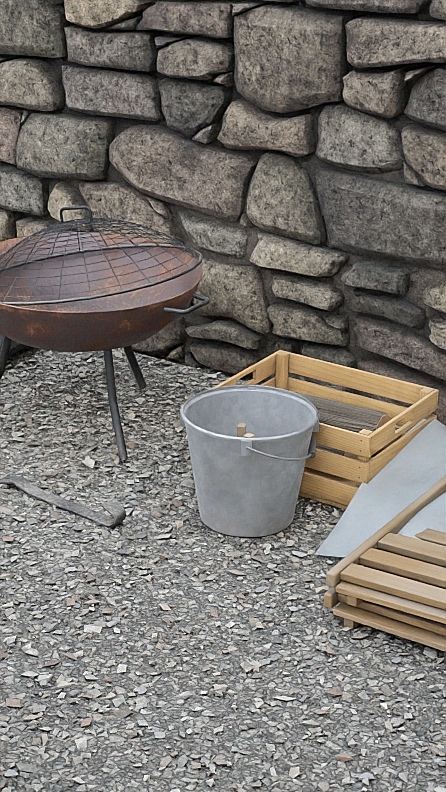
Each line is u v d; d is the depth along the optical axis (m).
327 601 3.503
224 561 3.746
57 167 4.815
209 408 3.952
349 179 4.364
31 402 4.521
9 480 4.060
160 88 4.595
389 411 4.221
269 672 3.338
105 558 3.742
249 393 3.976
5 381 4.644
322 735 3.146
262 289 4.615
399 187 4.284
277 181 4.462
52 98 4.790
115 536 3.843
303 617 3.535
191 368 4.761
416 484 4.118
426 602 3.387
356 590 3.449
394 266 4.386
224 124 4.494
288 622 3.518
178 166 4.606
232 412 3.982
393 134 4.269
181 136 4.620
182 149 4.586
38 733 3.140
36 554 3.761
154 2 4.571
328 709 3.222
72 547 3.793
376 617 3.469
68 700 3.241
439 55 4.072
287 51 4.307
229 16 4.401
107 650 3.401
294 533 3.875
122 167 4.696
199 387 4.637
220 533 3.865
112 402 4.179
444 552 3.555
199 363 4.801
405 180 4.266
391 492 4.045
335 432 3.918
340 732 3.156
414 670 3.356
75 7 4.617
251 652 3.405
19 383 4.631
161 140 4.618
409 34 4.112
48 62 4.829
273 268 4.589
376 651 3.410
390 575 3.466
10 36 4.792
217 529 3.861
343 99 4.335
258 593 3.621
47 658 3.375
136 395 4.580
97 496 4.027
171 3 4.462
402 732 3.161
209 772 3.026
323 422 4.174
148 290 4.437
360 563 3.544
